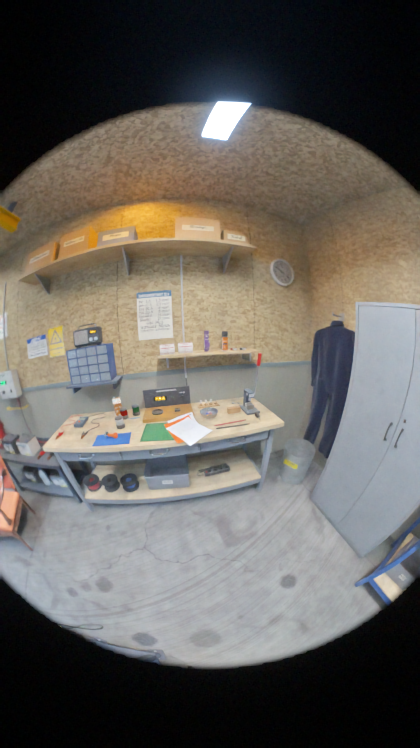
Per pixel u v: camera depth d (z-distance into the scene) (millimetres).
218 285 1402
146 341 1407
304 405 2046
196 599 531
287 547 895
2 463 666
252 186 820
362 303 741
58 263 779
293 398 1966
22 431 1252
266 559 829
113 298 1224
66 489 1240
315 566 639
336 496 1000
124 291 1231
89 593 346
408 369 506
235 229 1248
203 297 1407
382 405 700
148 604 432
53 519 899
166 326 1407
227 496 1527
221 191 934
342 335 1253
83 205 701
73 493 1179
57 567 426
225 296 1446
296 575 620
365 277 902
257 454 2094
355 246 851
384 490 579
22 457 1006
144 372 1473
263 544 971
